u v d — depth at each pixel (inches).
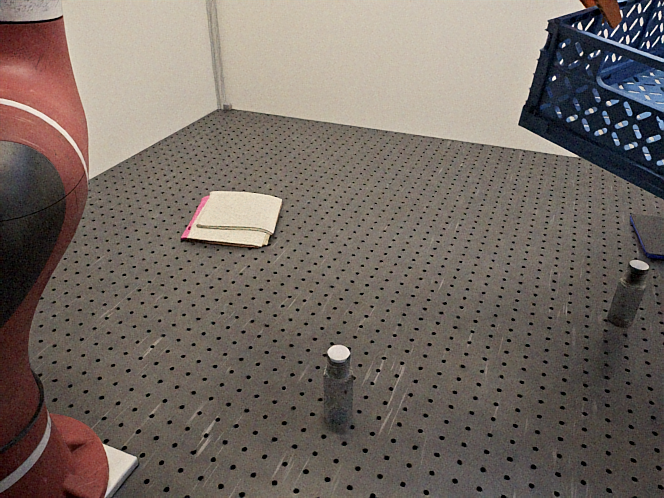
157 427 25.66
